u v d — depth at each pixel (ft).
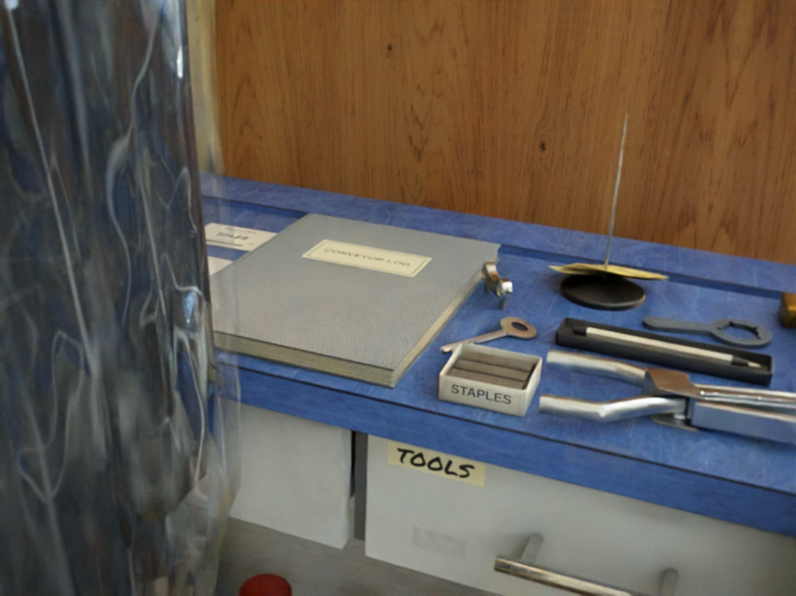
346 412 2.188
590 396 2.180
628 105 3.192
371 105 3.549
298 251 2.832
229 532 4.158
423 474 2.248
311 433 2.332
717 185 3.178
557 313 2.610
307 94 3.632
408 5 3.352
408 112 3.503
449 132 3.472
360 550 3.904
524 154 3.395
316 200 3.477
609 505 2.086
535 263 2.960
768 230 3.169
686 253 3.095
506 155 3.422
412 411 2.117
